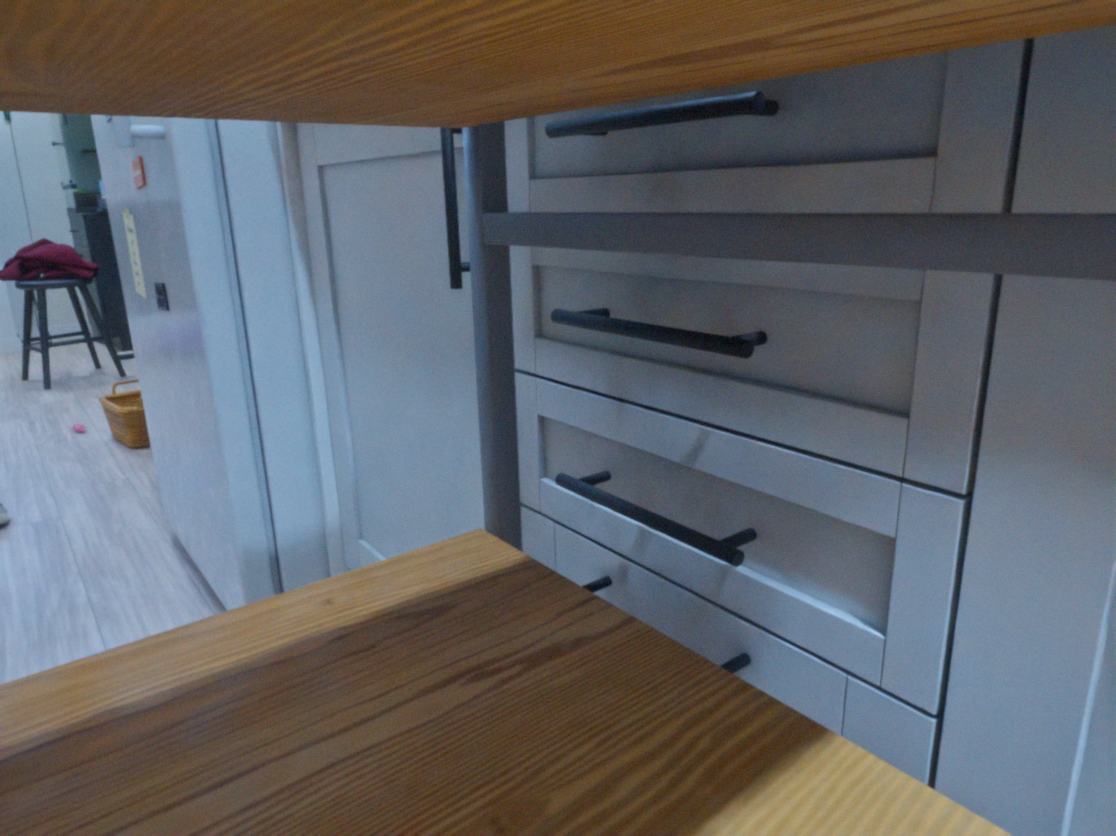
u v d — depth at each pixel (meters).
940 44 0.283
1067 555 0.389
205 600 1.512
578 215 0.488
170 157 1.072
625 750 0.391
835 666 0.522
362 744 0.400
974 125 0.386
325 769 0.383
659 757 0.386
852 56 0.302
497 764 0.384
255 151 1.112
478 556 0.607
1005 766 0.436
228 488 1.192
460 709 0.426
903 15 0.232
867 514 0.477
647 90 0.387
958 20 0.241
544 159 0.680
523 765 0.383
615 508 0.608
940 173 0.403
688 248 0.421
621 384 0.642
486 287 0.588
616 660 0.467
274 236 1.152
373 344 1.058
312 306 1.189
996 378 0.400
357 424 1.163
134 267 1.465
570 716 0.418
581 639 0.490
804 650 0.541
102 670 0.470
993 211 0.386
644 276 0.607
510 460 0.636
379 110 0.443
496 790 0.367
